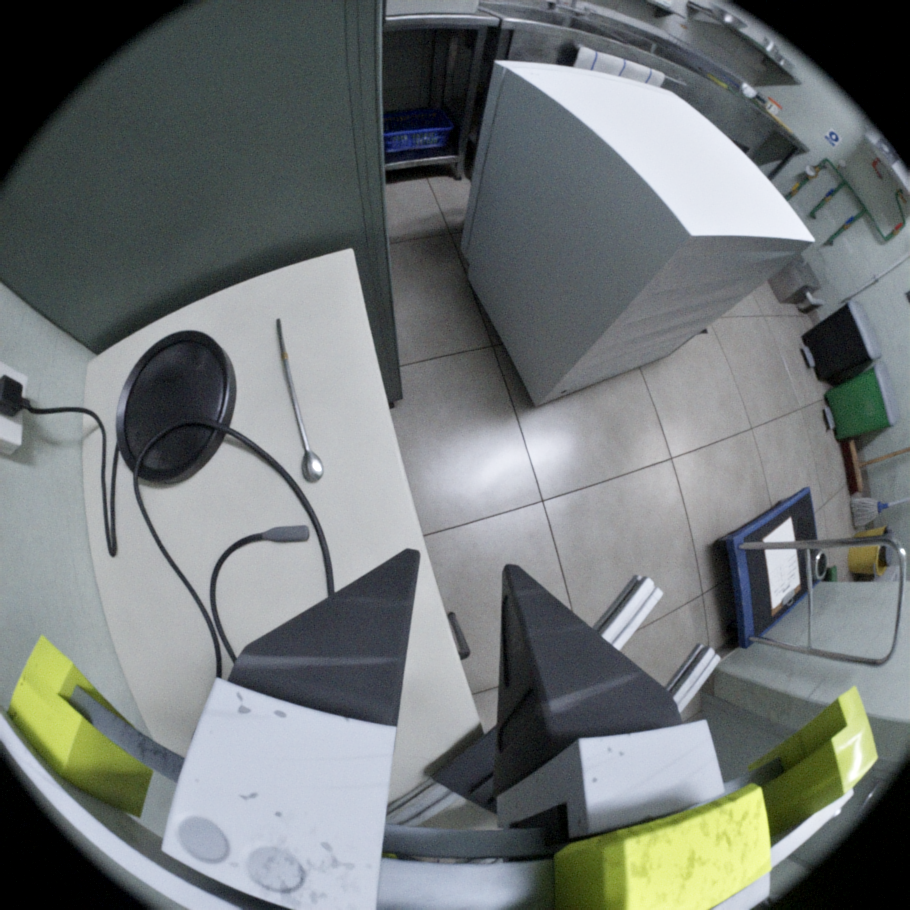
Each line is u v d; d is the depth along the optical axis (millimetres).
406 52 912
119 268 277
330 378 386
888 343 925
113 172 153
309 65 161
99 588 314
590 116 424
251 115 192
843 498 1336
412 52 918
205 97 142
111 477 335
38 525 228
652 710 50
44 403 260
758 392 1342
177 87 111
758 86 734
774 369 1384
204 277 382
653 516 1192
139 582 326
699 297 678
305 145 258
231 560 346
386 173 1342
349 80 194
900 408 945
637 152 414
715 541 1181
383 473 376
